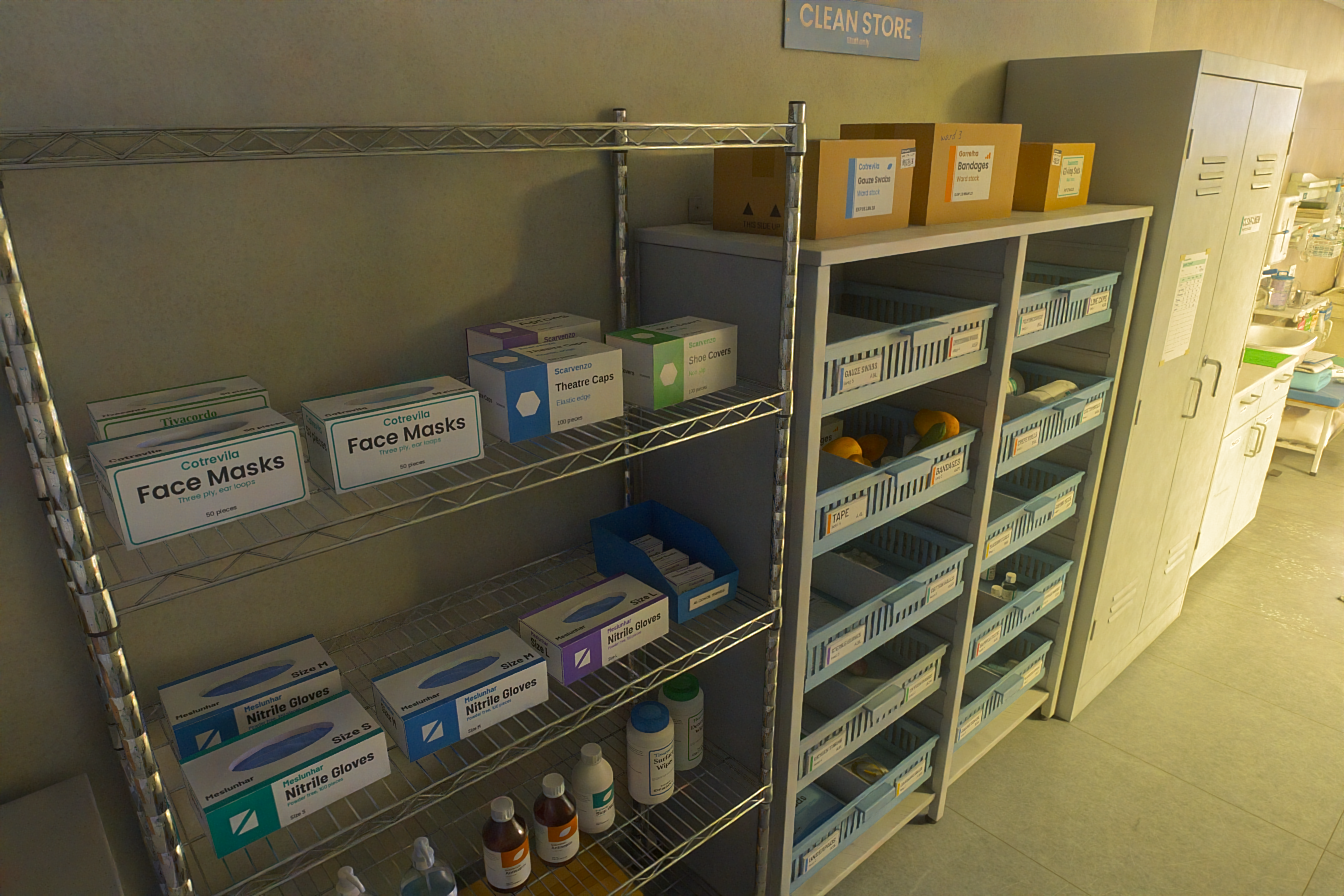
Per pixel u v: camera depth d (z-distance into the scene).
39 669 1.141
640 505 1.649
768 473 1.494
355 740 1.063
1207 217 2.262
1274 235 4.106
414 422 1.001
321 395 1.304
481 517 1.563
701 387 1.316
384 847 1.493
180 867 0.885
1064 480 2.290
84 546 0.746
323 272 1.256
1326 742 2.528
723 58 1.649
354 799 1.542
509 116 1.385
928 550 2.029
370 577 1.444
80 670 1.177
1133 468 2.394
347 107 1.214
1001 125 1.686
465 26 1.296
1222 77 2.078
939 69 2.117
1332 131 4.723
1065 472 2.381
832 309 2.021
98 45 1.003
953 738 2.158
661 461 1.724
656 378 1.239
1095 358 2.265
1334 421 4.653
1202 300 2.413
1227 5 3.236
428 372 1.414
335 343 1.296
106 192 1.050
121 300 1.092
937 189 1.620
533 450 1.601
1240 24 3.376
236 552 0.839
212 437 0.887
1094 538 2.441
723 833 1.879
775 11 1.705
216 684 1.179
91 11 0.989
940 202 1.636
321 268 1.252
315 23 1.156
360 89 1.219
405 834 1.642
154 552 1.202
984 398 1.843
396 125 0.831
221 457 0.876
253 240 1.180
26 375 0.684
